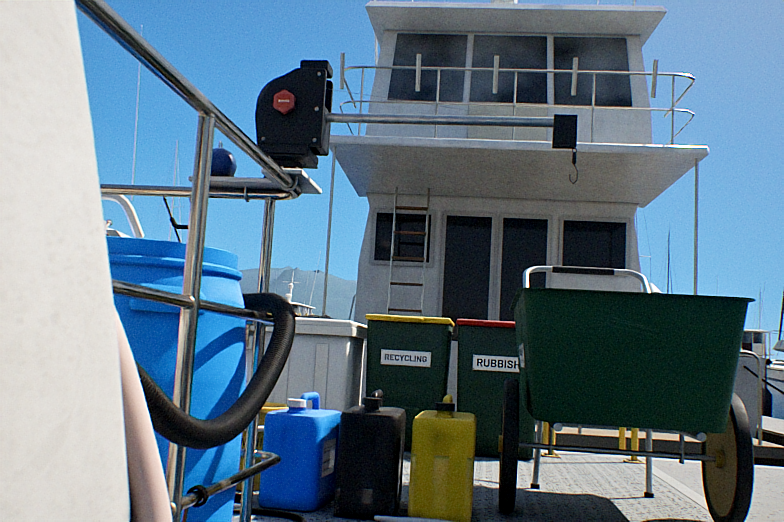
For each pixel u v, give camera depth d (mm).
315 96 1770
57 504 615
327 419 2320
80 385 634
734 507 2193
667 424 2145
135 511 779
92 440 666
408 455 3671
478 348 3812
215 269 1440
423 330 3852
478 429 3778
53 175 570
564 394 2180
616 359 2162
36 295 556
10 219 519
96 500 685
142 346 1334
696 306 2136
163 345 1347
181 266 1391
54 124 568
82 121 610
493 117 1753
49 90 559
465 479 2137
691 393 2138
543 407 2192
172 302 1084
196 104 1143
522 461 3701
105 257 665
